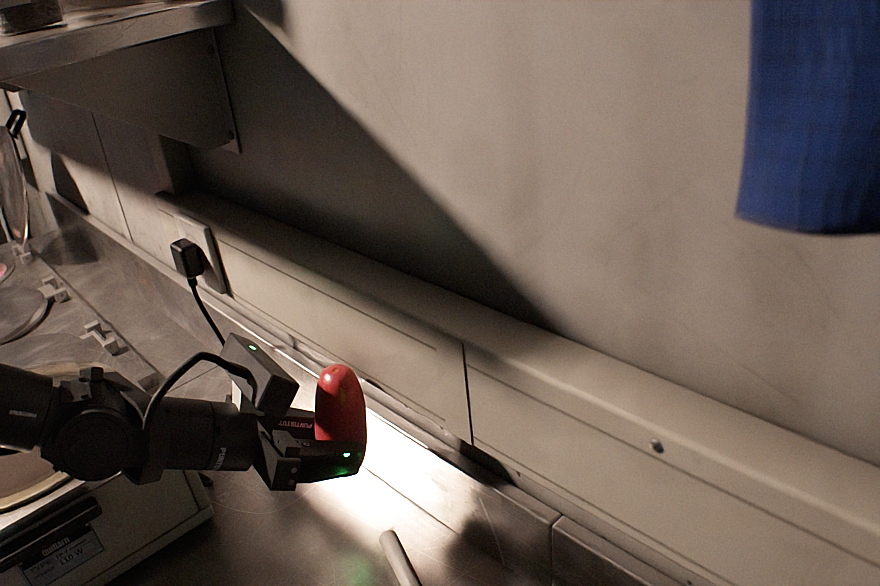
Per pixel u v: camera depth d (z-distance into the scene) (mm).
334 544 667
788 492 317
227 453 531
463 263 507
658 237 370
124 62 603
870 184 212
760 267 330
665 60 322
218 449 526
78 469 470
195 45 646
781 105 227
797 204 230
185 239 765
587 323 438
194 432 515
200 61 655
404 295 530
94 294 1236
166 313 1123
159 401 488
